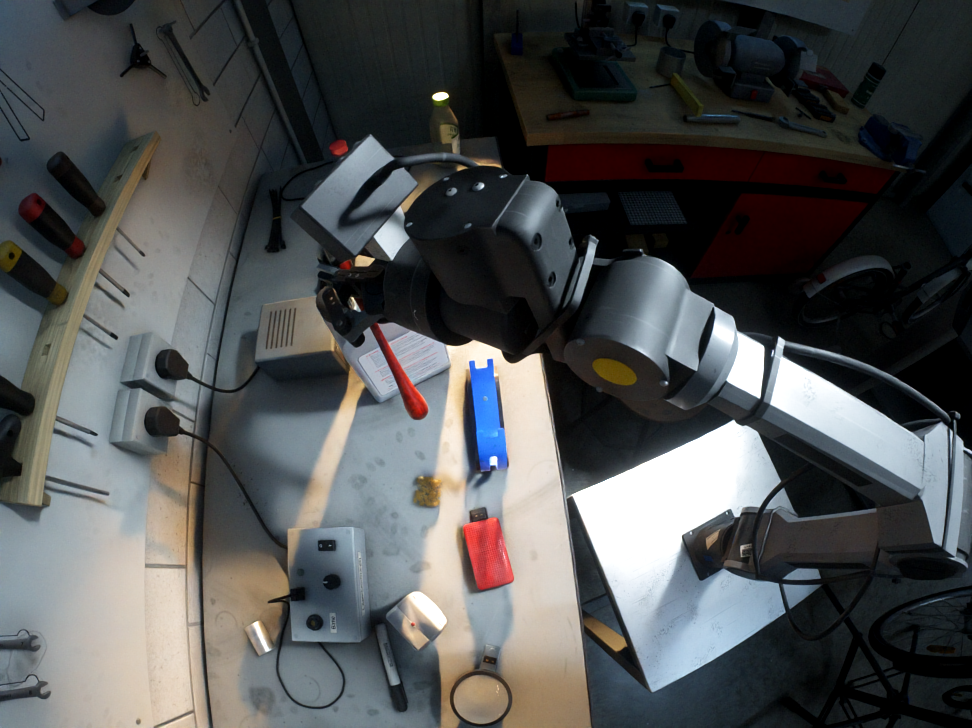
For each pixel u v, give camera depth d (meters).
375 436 0.659
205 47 0.660
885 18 1.013
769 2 0.999
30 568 0.267
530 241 0.173
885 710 0.701
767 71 0.939
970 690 0.483
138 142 0.451
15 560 0.251
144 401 0.459
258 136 0.953
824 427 0.174
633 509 0.583
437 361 0.655
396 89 1.518
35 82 0.274
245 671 0.506
